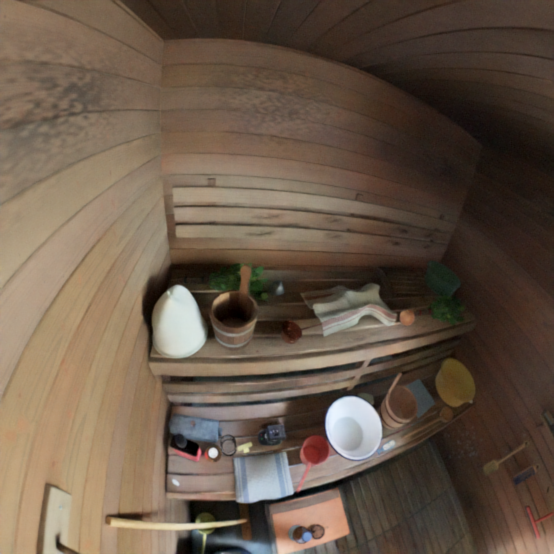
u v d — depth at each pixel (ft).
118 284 1.862
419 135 3.348
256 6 1.321
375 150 3.449
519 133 1.577
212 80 2.500
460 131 3.322
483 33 0.602
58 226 0.949
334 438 3.241
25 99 0.453
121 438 1.529
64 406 0.873
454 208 4.423
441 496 3.365
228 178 3.354
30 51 0.346
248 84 2.627
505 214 3.177
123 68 1.327
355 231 4.315
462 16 0.594
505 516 1.626
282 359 2.859
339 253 4.542
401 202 4.113
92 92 1.016
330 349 3.098
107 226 1.610
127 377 1.906
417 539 2.643
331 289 4.130
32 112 0.533
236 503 3.590
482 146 3.510
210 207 3.412
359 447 3.102
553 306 2.010
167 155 2.946
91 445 1.058
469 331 4.202
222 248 4.020
